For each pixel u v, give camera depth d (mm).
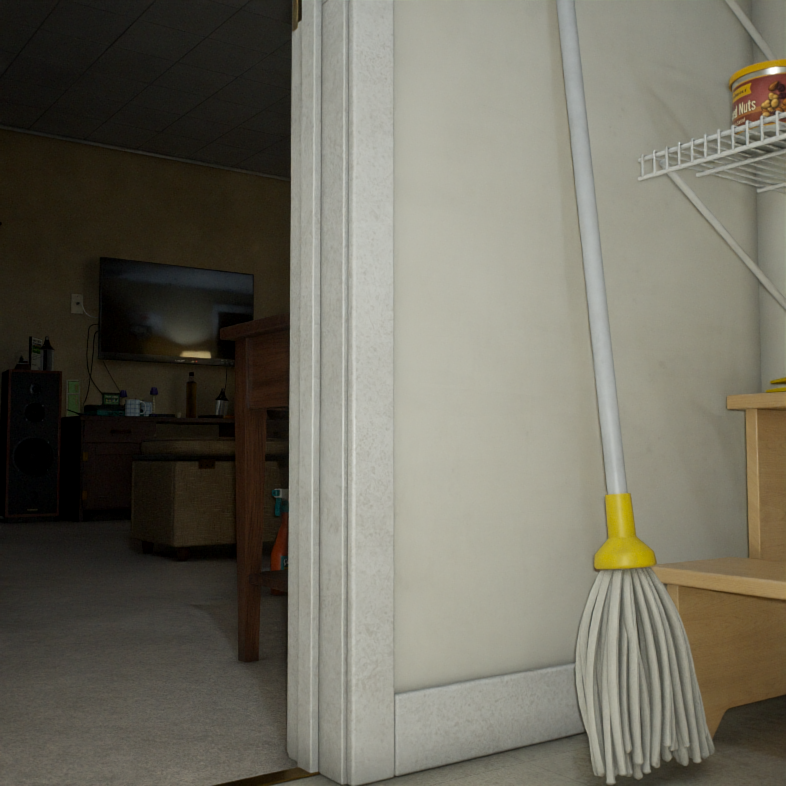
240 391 1712
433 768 1113
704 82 1492
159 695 1449
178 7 4016
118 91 4950
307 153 1147
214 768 1113
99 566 3102
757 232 1550
